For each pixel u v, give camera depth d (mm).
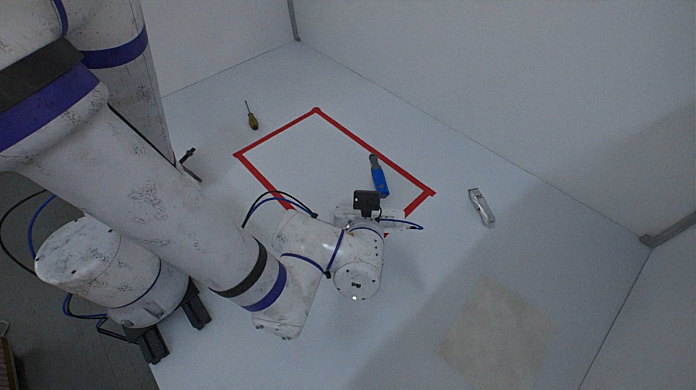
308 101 1431
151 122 489
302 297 572
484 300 849
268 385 740
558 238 960
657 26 670
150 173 333
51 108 251
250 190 1113
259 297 489
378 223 761
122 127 319
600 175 942
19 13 242
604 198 973
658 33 675
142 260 696
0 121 233
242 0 1478
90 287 617
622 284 866
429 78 1230
